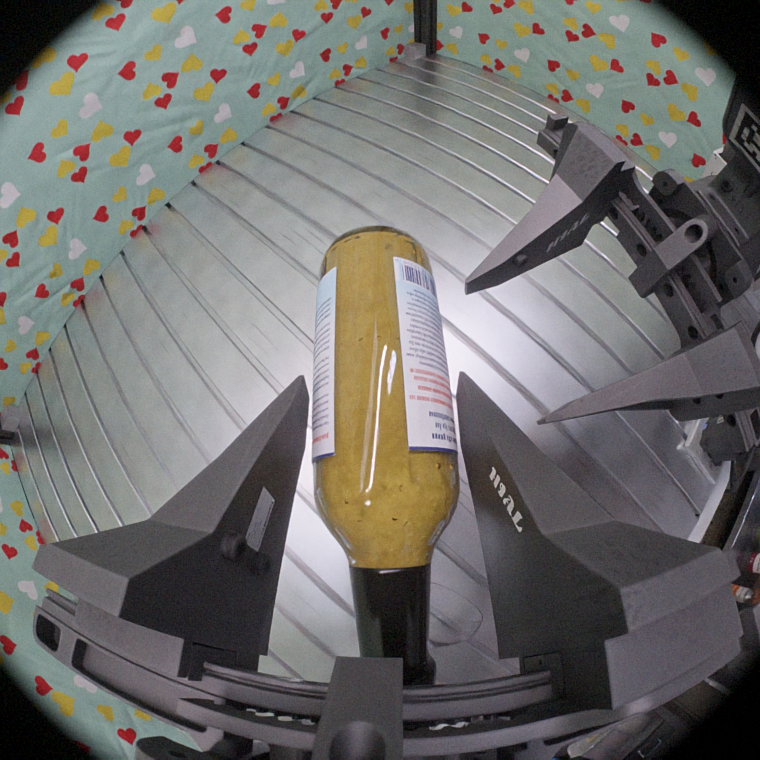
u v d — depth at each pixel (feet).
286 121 1.621
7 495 1.045
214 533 0.173
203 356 1.265
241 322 1.285
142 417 1.228
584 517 0.165
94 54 0.547
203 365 1.255
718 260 0.248
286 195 1.437
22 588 0.763
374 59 1.671
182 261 1.403
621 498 1.001
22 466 1.235
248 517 0.214
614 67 1.012
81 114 0.738
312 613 1.001
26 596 0.753
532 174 1.387
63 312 1.375
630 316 1.162
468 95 1.583
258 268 1.341
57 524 1.135
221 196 1.489
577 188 0.312
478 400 0.275
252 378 1.223
